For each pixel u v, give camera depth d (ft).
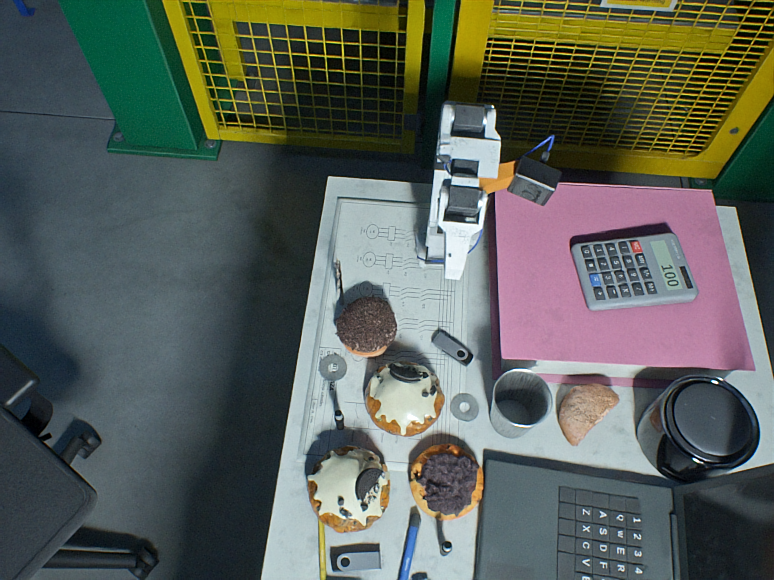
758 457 2.734
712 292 2.842
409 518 2.588
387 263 3.174
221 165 6.526
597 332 2.736
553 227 2.999
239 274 5.904
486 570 2.449
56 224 6.140
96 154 6.569
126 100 5.998
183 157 6.538
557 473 2.634
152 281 5.852
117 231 6.112
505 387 2.716
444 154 2.071
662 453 2.567
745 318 3.059
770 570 2.088
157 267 5.925
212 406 5.285
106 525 4.819
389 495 2.631
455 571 2.495
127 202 6.280
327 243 3.228
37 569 3.363
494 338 2.977
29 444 3.617
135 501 4.908
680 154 6.119
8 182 6.375
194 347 5.540
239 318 5.683
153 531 4.804
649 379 2.890
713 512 2.377
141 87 5.840
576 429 2.680
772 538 2.115
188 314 5.694
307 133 6.278
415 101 5.731
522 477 2.624
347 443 2.731
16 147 6.596
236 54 6.739
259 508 4.898
